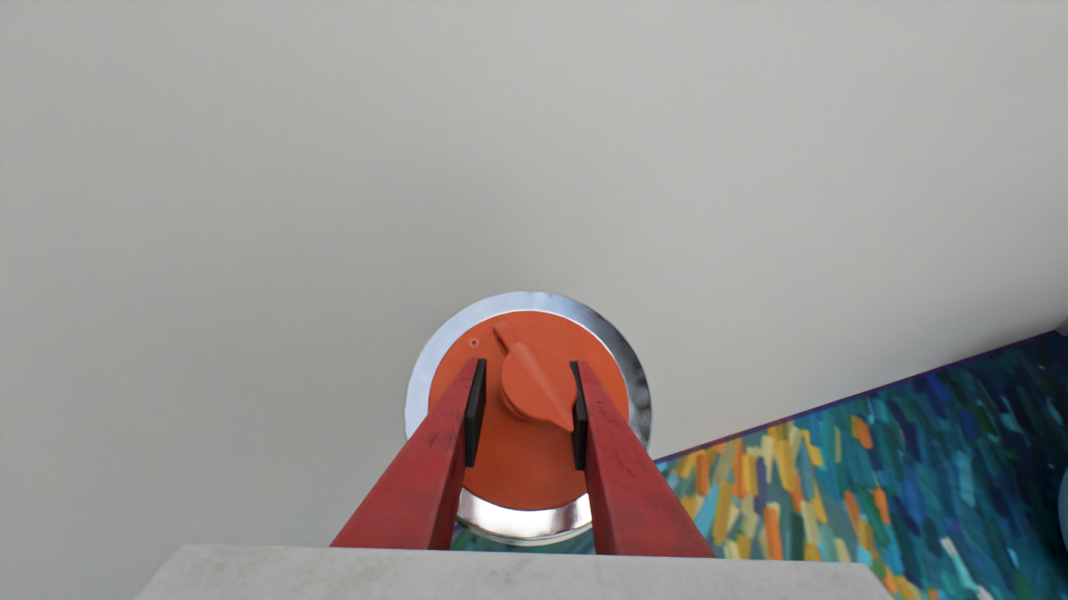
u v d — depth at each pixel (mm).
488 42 189
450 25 181
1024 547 452
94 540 307
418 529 78
